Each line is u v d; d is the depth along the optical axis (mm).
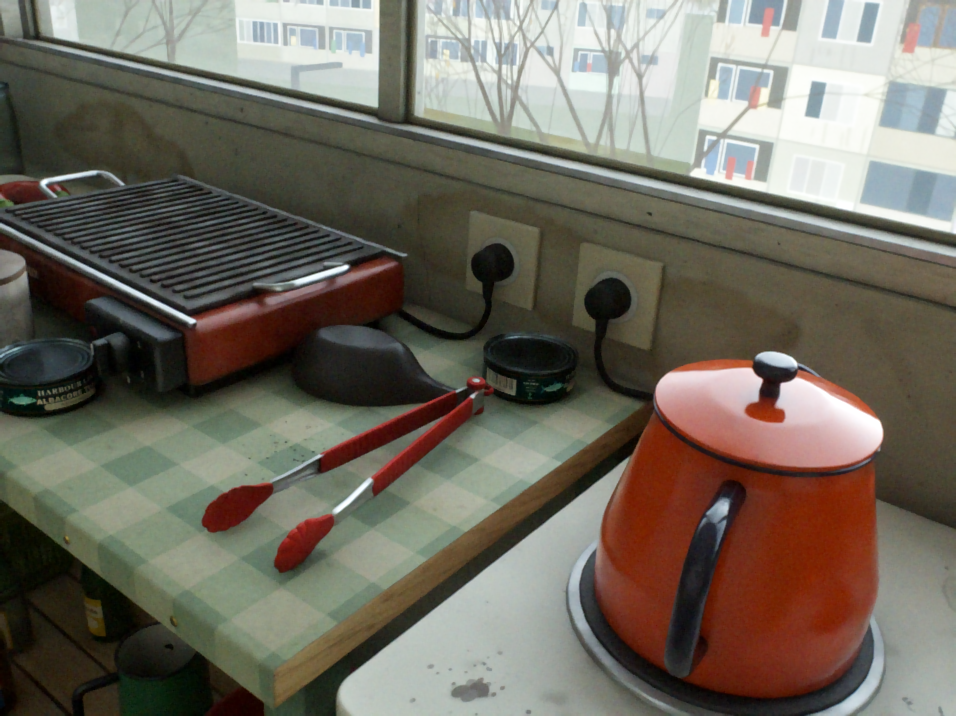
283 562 558
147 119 1200
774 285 735
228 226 918
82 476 654
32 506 637
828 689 507
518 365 791
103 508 621
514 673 516
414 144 936
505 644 536
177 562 574
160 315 743
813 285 715
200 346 728
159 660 1254
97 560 596
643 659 520
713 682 494
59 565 1589
